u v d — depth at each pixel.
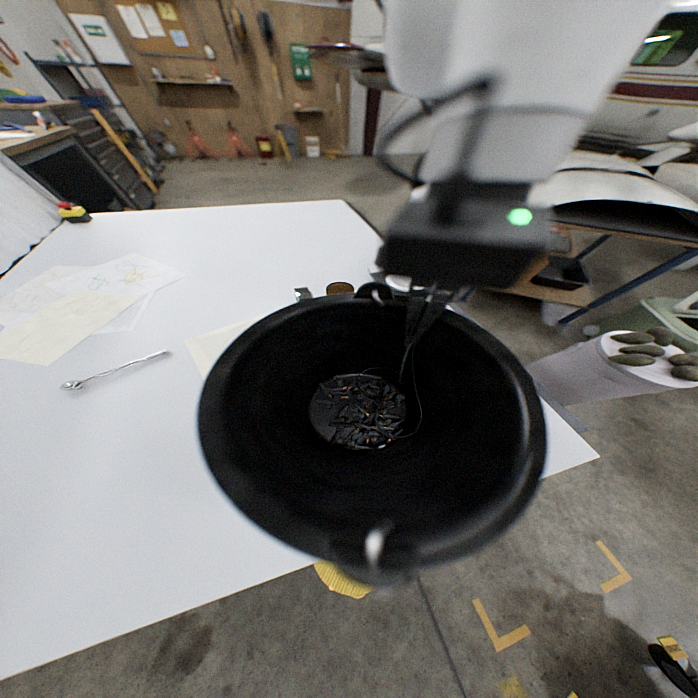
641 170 1.372
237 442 0.176
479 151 0.103
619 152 2.888
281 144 4.646
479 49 0.085
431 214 0.096
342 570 0.105
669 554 0.815
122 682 0.610
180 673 0.622
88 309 0.579
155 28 3.286
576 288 1.505
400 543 0.128
